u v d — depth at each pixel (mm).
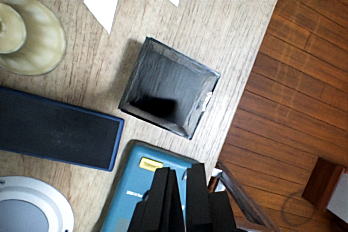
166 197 80
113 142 322
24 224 318
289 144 1249
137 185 317
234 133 1166
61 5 282
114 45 304
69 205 336
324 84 1213
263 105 1165
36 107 292
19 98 286
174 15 311
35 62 275
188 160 338
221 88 347
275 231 642
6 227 313
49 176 323
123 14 298
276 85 1156
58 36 281
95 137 315
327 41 1162
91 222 351
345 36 1177
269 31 1087
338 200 1137
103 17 293
